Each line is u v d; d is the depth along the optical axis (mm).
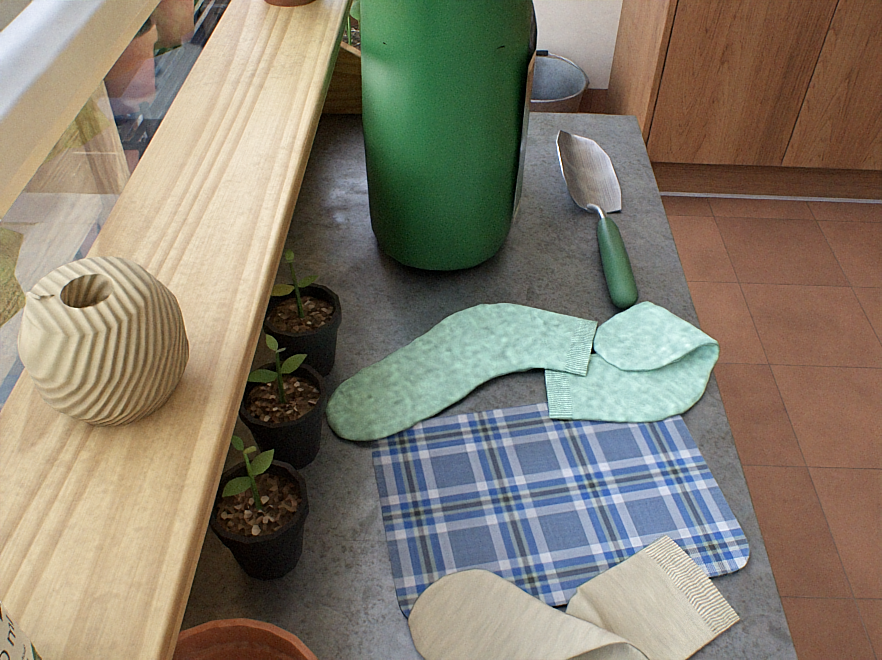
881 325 1996
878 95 2082
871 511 1596
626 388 651
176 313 377
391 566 543
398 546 550
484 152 675
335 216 833
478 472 596
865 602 1453
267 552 500
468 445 614
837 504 1607
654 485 590
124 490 360
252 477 491
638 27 2260
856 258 2191
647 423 632
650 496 583
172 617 320
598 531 561
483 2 587
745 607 524
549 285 758
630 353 675
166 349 366
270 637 415
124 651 306
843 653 1383
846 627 1418
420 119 642
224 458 390
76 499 356
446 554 546
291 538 499
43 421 388
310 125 599
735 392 1825
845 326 1991
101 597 322
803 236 2260
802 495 1622
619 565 540
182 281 465
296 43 700
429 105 633
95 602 321
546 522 566
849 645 1393
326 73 662
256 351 689
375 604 523
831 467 1674
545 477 594
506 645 497
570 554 547
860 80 2055
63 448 376
